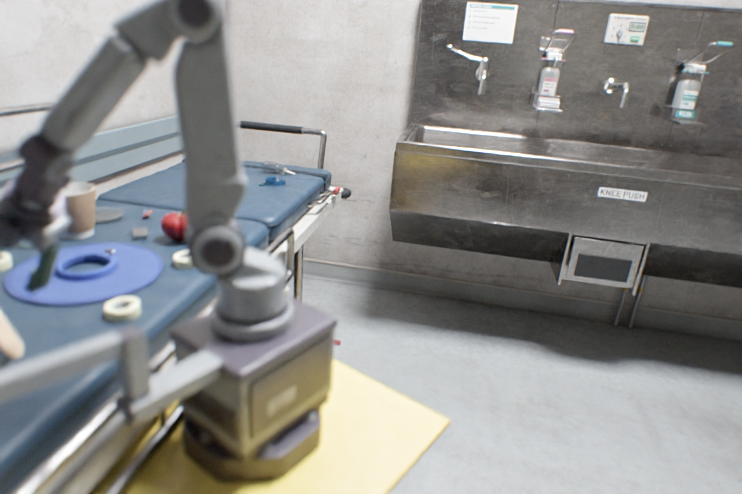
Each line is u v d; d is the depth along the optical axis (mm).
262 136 2559
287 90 2451
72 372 514
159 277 982
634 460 1657
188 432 767
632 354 2270
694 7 1941
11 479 571
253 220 1351
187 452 776
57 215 638
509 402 1898
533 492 1507
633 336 2422
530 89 2166
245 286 692
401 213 2001
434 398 1891
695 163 2120
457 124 2278
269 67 2428
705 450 1722
